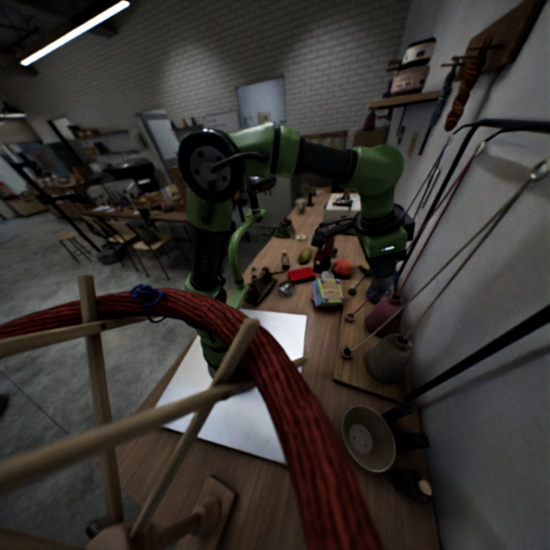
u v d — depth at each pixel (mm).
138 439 431
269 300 732
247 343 122
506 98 329
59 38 1523
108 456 174
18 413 1284
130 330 1755
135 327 1777
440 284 428
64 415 1243
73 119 5008
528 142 269
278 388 109
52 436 1157
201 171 164
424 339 454
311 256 938
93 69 3907
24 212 5641
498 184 310
